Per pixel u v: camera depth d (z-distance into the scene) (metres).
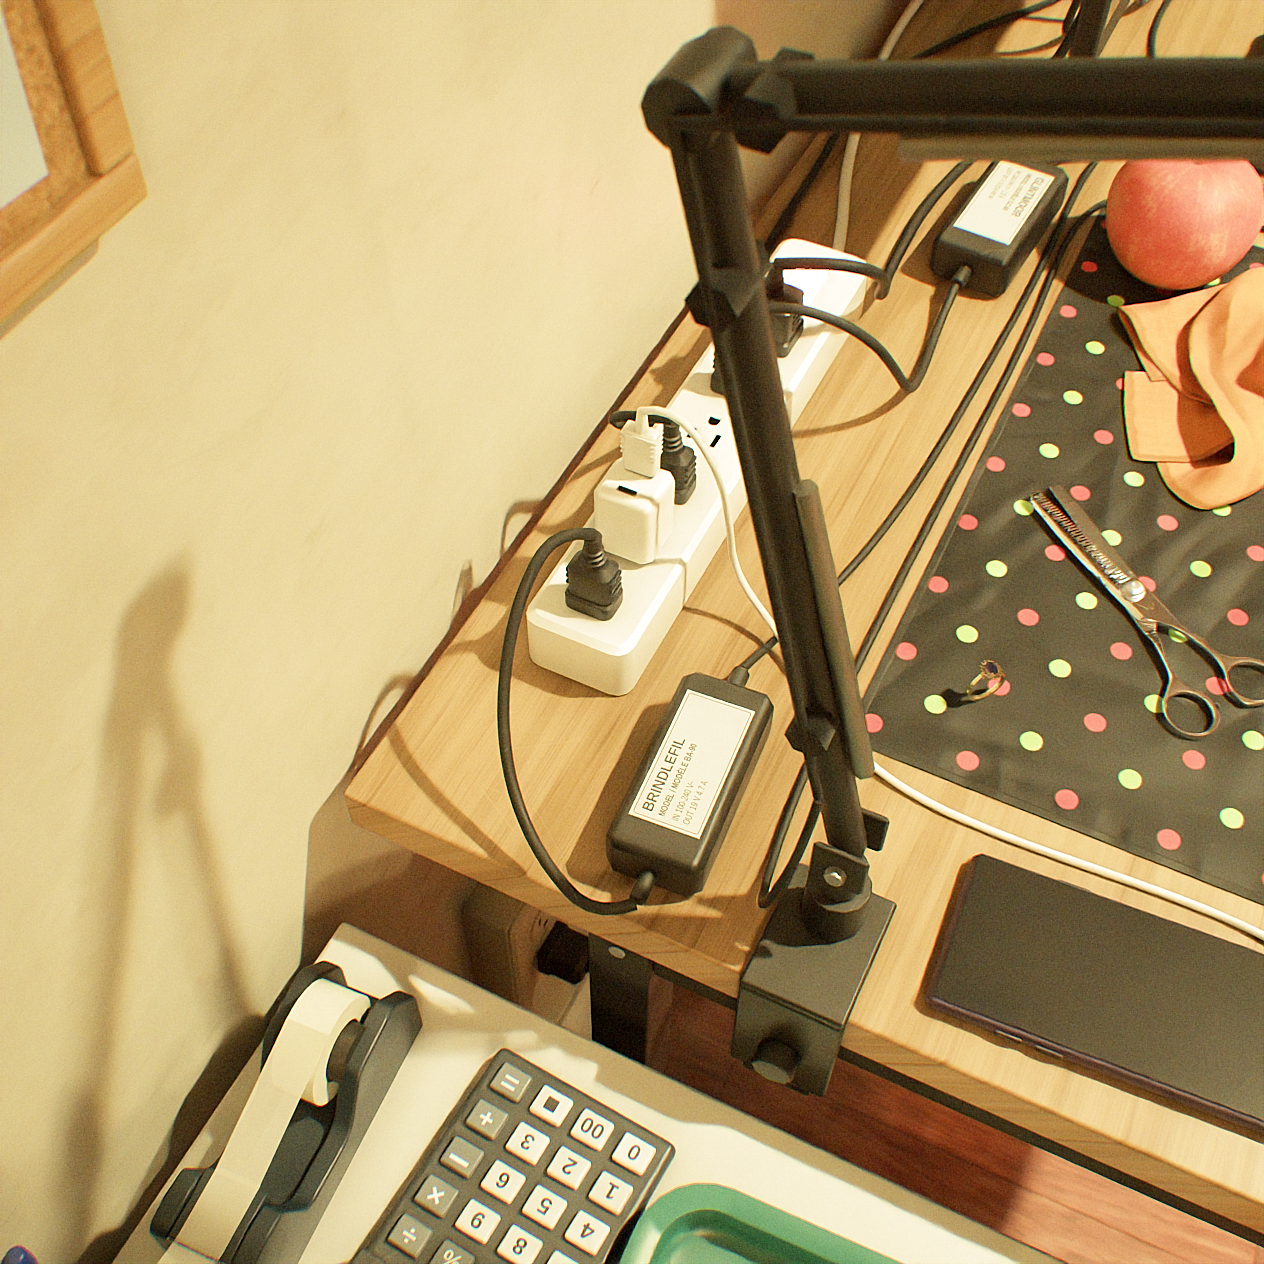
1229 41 1.018
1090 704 0.671
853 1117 1.305
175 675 0.518
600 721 0.666
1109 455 0.768
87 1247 0.609
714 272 0.378
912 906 0.610
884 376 0.805
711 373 0.756
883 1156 1.284
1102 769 0.650
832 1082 1.325
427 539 0.668
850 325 0.707
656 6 0.686
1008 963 0.584
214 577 0.519
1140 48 1.011
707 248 0.377
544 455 0.760
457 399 0.645
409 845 0.649
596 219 0.712
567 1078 0.647
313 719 0.628
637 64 0.690
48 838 0.483
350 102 0.490
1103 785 0.645
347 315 0.537
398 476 0.620
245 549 0.531
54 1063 0.535
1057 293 0.849
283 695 0.596
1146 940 0.590
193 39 0.409
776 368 0.405
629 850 0.598
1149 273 0.824
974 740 0.659
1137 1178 0.582
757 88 0.331
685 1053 1.341
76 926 0.516
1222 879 0.616
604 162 0.696
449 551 0.695
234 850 0.605
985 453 0.769
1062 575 0.718
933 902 0.611
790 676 0.474
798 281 0.800
